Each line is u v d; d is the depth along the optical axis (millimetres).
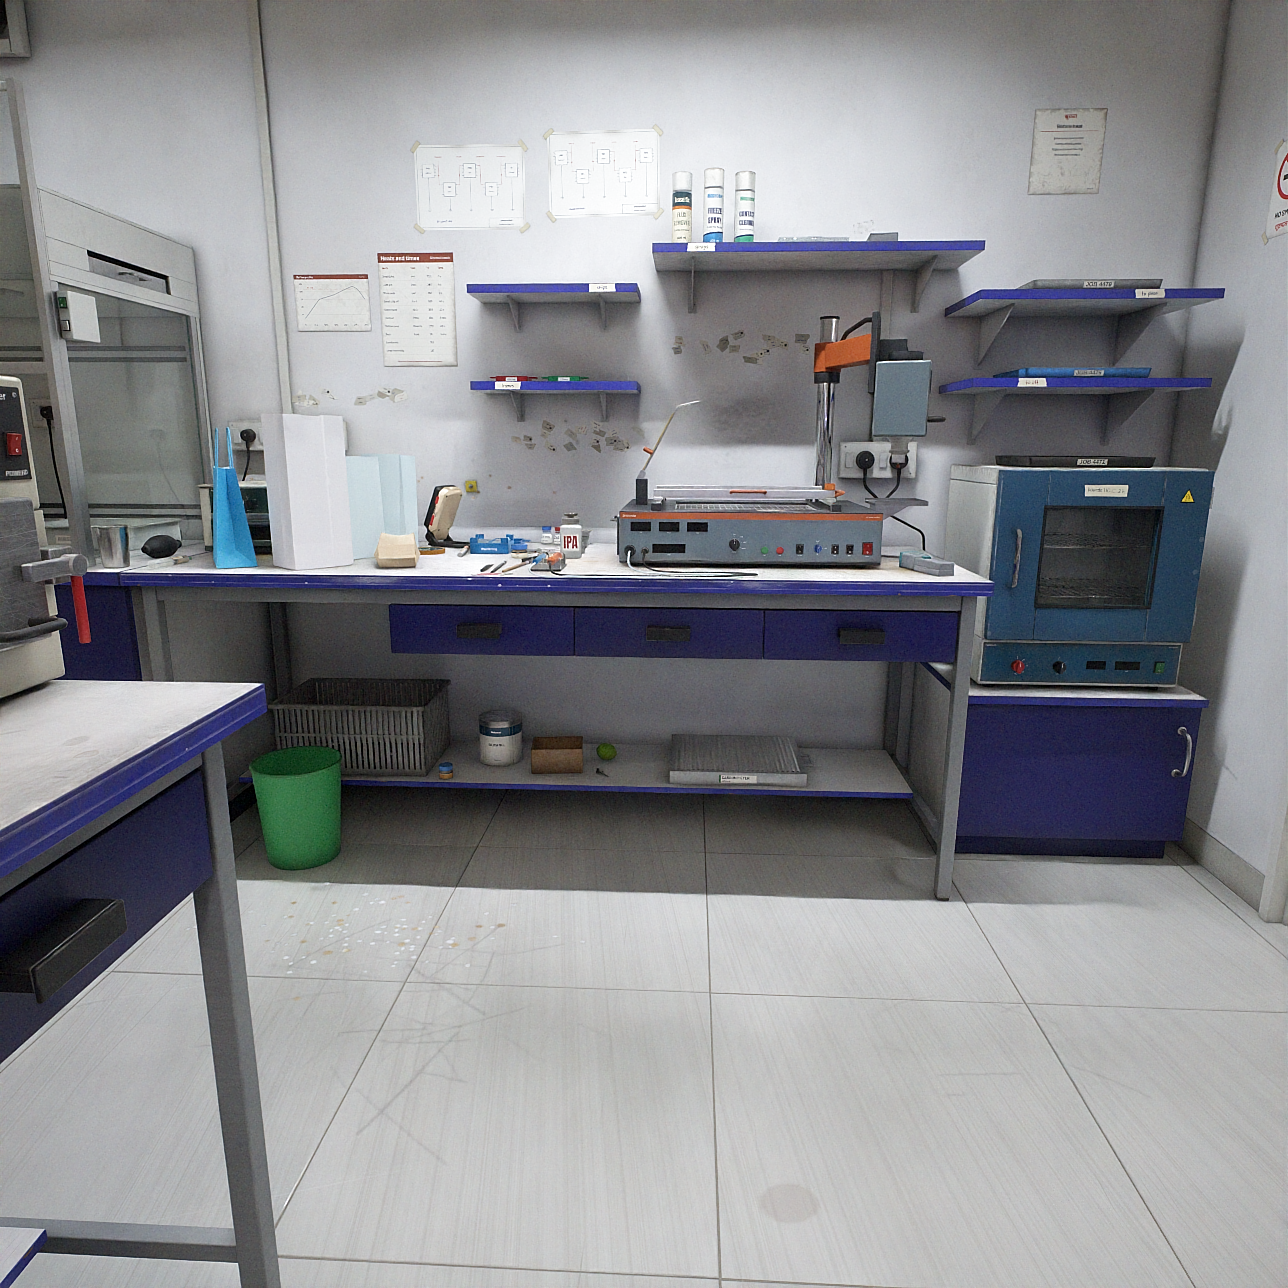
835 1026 1613
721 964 1805
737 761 2394
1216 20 2183
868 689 2611
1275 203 1992
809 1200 1242
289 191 2384
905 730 2633
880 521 1988
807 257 2200
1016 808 2206
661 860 2252
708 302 2392
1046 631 2103
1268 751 1989
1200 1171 1293
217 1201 1235
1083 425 2413
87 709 809
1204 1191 1258
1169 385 2098
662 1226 1198
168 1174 1280
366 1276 1125
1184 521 2030
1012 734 2163
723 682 2629
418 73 2303
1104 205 2289
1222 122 2200
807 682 2616
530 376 2460
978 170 2286
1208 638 2225
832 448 2364
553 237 2375
